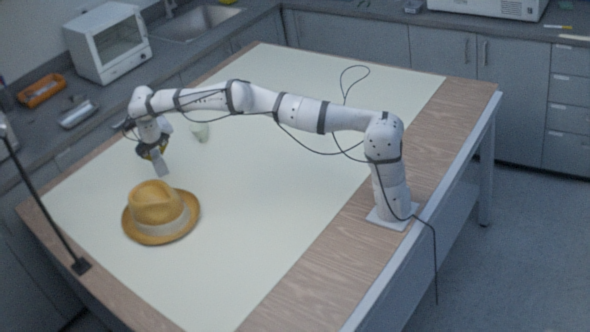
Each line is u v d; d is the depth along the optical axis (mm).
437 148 1632
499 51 2296
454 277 2008
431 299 1912
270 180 1553
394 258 1225
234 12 2835
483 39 2312
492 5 2292
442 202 1442
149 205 1307
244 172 1599
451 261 2096
